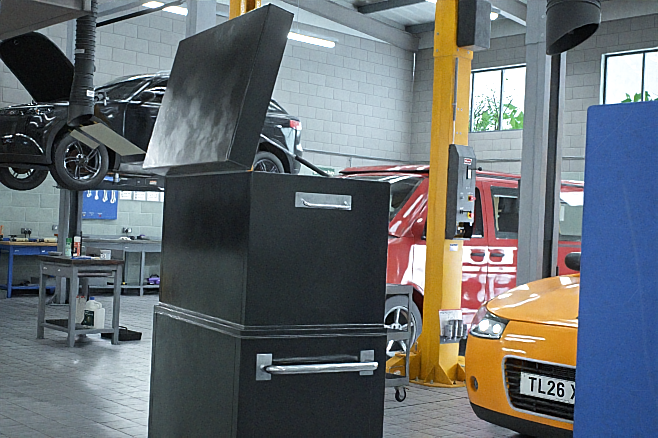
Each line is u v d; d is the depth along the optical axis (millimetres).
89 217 14810
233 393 2466
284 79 17502
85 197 14754
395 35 19363
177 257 2906
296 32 15621
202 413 2642
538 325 4842
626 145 602
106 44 14972
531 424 4808
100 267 8936
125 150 2604
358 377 2622
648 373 584
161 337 2962
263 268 2477
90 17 7959
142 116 10868
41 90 11327
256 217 2464
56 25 14384
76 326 9075
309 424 2544
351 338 2610
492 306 5258
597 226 615
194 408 2695
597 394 610
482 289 8970
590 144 622
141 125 10856
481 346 5129
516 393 5375
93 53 8003
